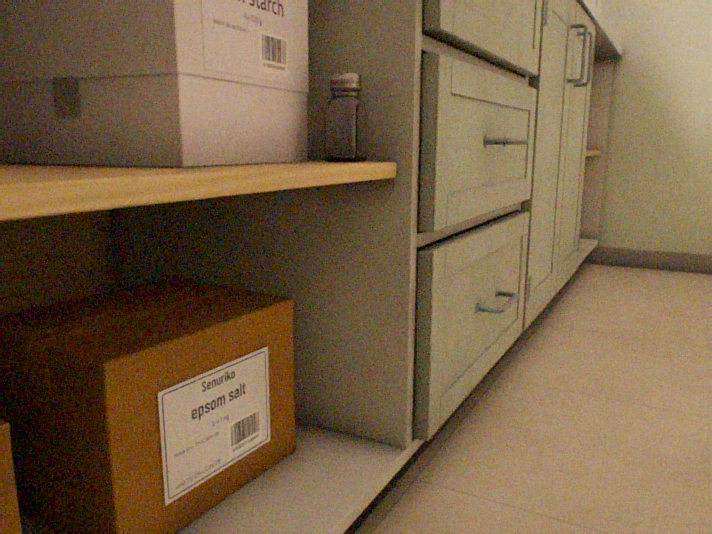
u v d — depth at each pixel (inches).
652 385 49.01
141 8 19.22
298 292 31.55
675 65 88.84
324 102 28.85
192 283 31.27
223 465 25.37
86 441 21.33
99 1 19.86
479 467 36.46
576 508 32.37
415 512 31.97
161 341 22.09
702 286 83.57
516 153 41.12
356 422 31.25
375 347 29.90
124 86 20.15
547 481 34.97
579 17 57.20
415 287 29.00
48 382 21.96
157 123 19.86
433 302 29.02
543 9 43.84
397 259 28.47
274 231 31.60
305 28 26.04
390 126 27.45
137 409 21.31
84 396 20.94
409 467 36.27
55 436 22.36
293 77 25.44
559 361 54.38
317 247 30.49
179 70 19.11
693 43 87.30
